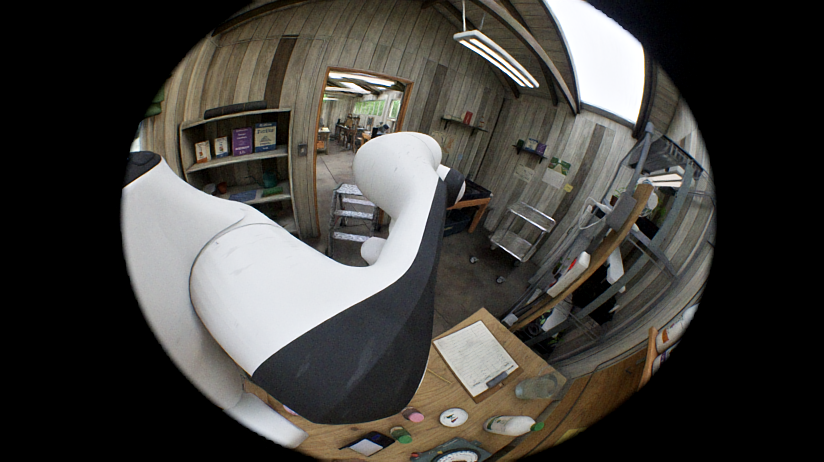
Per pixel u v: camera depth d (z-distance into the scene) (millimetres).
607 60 405
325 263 76
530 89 1685
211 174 872
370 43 939
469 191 2416
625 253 827
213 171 874
